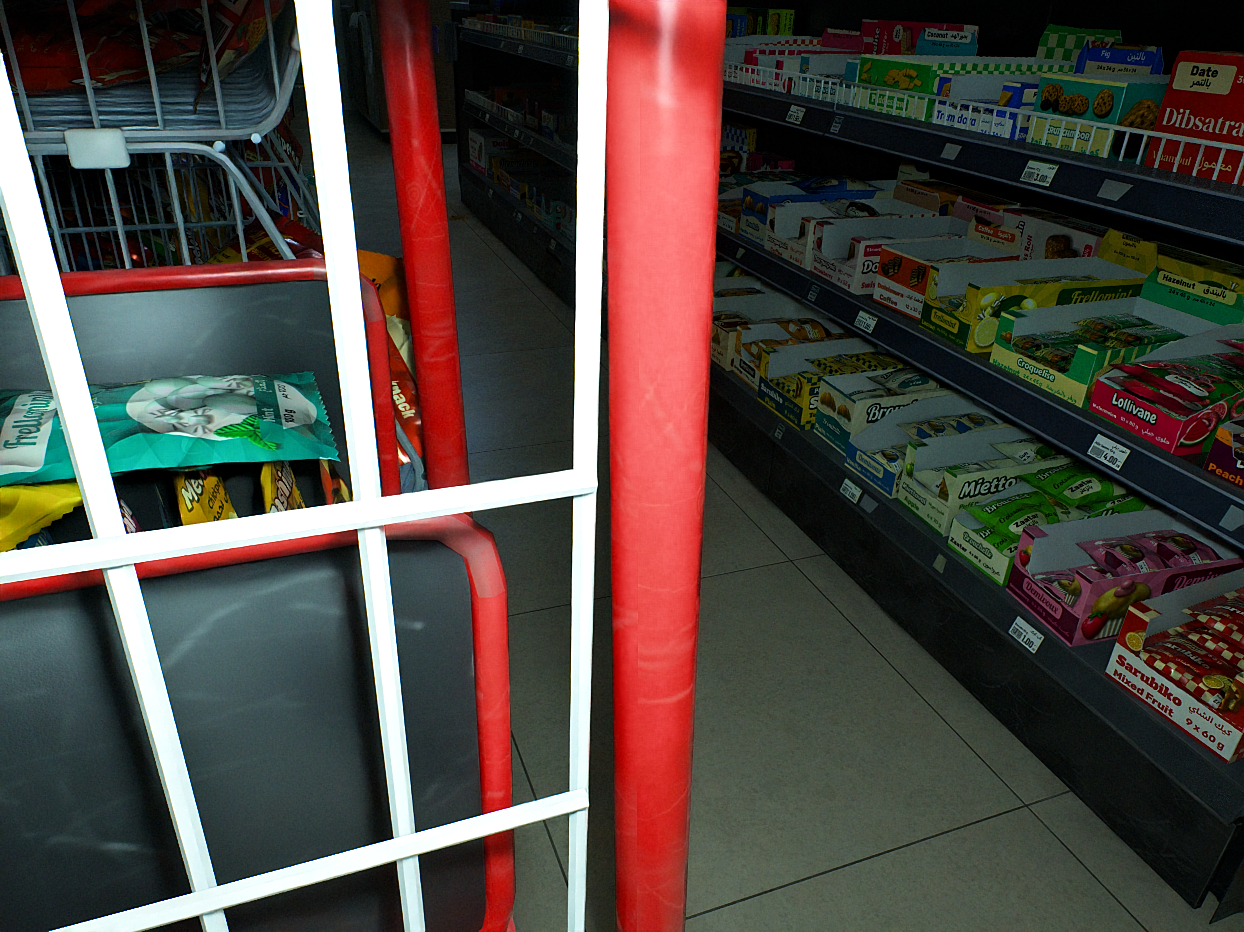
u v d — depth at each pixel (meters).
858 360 1.839
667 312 0.222
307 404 0.443
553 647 1.418
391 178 4.838
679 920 0.342
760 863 1.076
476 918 0.349
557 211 3.039
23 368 0.453
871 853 1.095
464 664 0.291
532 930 0.989
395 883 0.325
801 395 1.693
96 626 0.241
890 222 1.707
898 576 1.467
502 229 3.635
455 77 4.465
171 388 0.424
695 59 0.196
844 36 1.913
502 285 3.152
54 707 0.247
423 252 0.509
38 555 0.163
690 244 0.215
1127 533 1.290
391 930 0.335
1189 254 1.377
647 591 0.262
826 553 1.664
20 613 0.232
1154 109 1.061
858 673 1.389
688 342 0.227
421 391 0.554
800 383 1.690
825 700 1.332
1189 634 1.113
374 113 6.406
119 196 1.551
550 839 1.098
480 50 4.079
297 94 7.220
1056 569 1.281
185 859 0.213
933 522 1.408
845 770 1.212
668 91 0.197
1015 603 1.242
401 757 0.221
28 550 0.164
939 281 1.399
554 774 1.188
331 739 0.285
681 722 0.291
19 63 0.548
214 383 0.437
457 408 0.562
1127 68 1.296
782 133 2.458
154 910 0.210
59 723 0.249
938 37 1.678
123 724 0.257
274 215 0.794
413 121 0.476
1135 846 1.094
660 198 0.208
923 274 1.434
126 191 1.580
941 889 1.053
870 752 1.243
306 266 0.477
